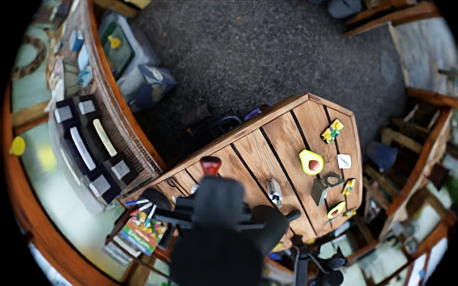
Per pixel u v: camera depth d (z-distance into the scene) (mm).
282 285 994
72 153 236
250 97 1106
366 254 783
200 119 1109
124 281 281
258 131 361
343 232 1605
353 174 387
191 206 174
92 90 365
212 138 1027
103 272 217
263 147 376
